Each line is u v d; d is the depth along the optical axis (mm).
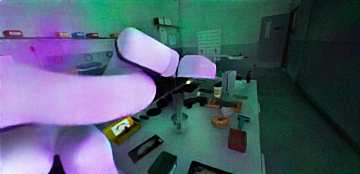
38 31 1537
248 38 3519
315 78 2306
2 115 140
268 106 2307
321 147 1399
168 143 571
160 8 3440
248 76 1244
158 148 547
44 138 278
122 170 462
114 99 176
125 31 229
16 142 235
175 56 301
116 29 2402
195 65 293
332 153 1320
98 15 2105
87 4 1954
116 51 231
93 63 1718
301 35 3215
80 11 1884
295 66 3402
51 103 145
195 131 635
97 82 161
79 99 152
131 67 244
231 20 3590
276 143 1496
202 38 4154
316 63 2329
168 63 285
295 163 1246
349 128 1445
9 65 150
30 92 142
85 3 1930
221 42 3912
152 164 433
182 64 321
